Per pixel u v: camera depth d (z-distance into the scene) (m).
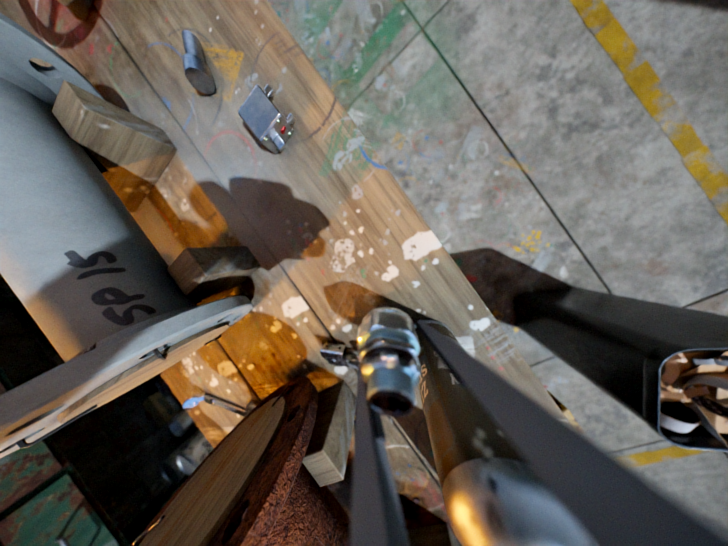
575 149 0.720
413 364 0.063
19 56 0.170
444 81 0.780
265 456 0.140
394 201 0.202
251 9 0.202
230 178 0.243
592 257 0.765
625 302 0.584
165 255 0.295
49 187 0.149
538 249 0.803
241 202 0.245
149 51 0.240
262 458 0.138
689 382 0.390
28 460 0.622
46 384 0.090
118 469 1.016
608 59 0.658
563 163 0.735
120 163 0.230
